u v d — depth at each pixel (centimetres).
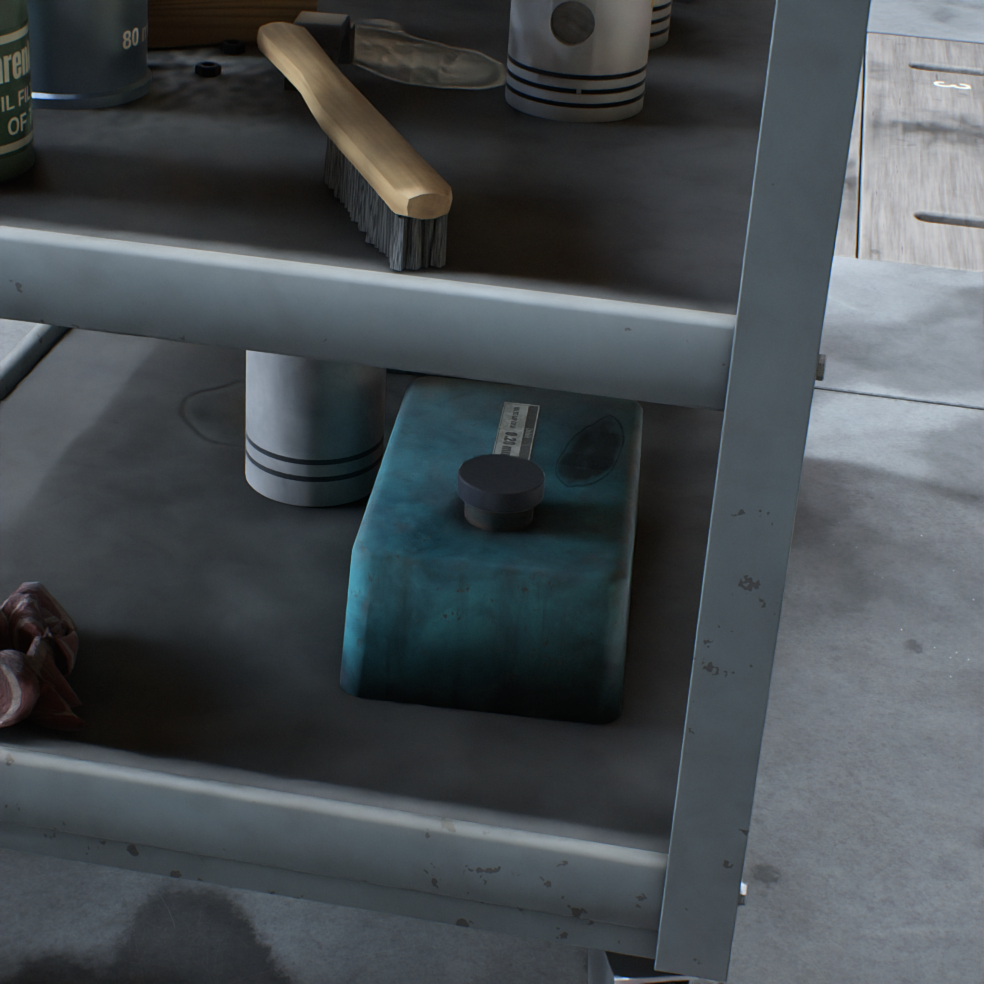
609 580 106.1
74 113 109.2
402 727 108.2
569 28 110.5
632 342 84.8
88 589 119.2
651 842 100.5
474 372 86.8
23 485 130.2
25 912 122.0
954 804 136.6
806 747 141.7
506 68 115.0
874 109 280.3
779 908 126.0
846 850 131.5
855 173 255.0
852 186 250.5
